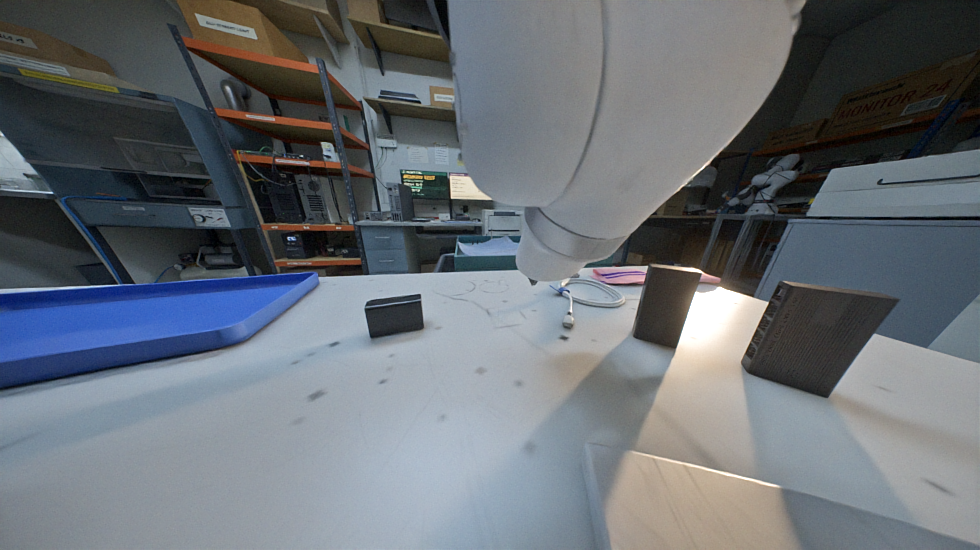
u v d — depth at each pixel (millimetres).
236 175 1615
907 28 2427
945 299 846
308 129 1752
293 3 1635
